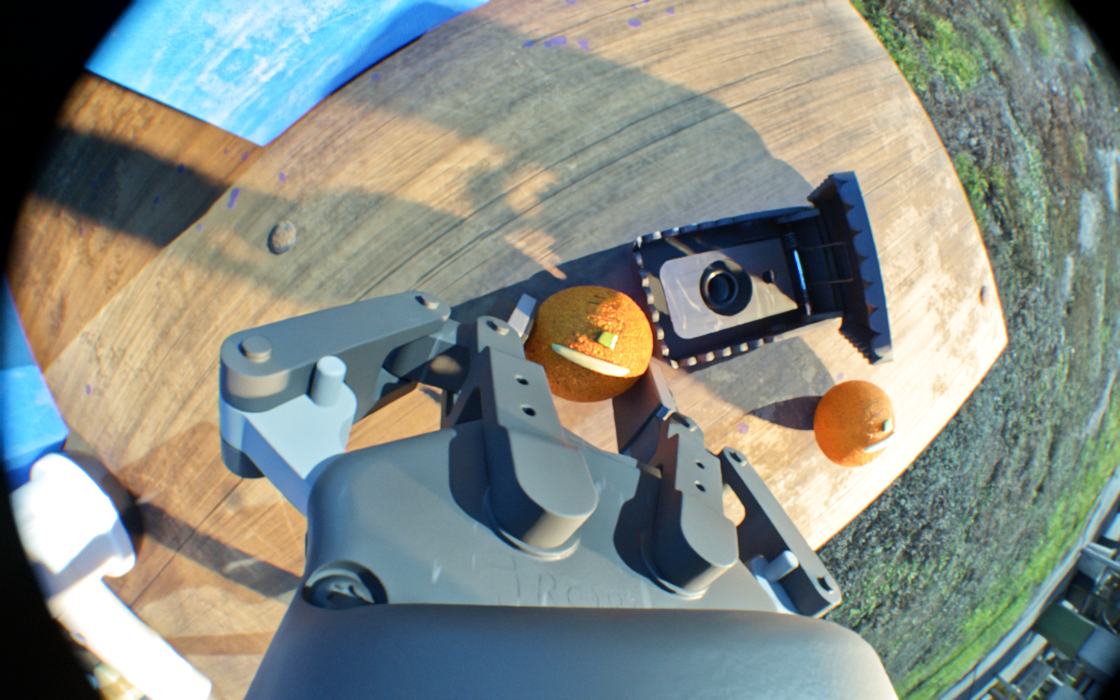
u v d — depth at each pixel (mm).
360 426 150
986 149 813
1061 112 852
